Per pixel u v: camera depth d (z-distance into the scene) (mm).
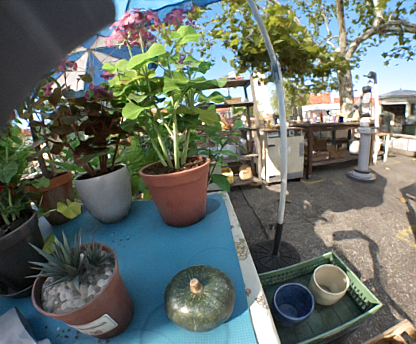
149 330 103
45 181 201
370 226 793
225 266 182
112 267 114
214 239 242
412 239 483
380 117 1950
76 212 238
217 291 108
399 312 236
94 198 272
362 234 765
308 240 940
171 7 873
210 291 108
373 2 1700
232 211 321
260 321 101
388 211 829
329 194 1456
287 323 297
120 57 1640
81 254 126
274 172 1947
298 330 303
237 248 214
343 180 1674
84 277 98
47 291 76
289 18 1822
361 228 822
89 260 111
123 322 100
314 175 2073
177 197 257
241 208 1628
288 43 1782
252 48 2149
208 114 265
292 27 1361
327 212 1173
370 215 898
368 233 744
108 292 88
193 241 244
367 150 1421
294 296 406
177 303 102
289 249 885
